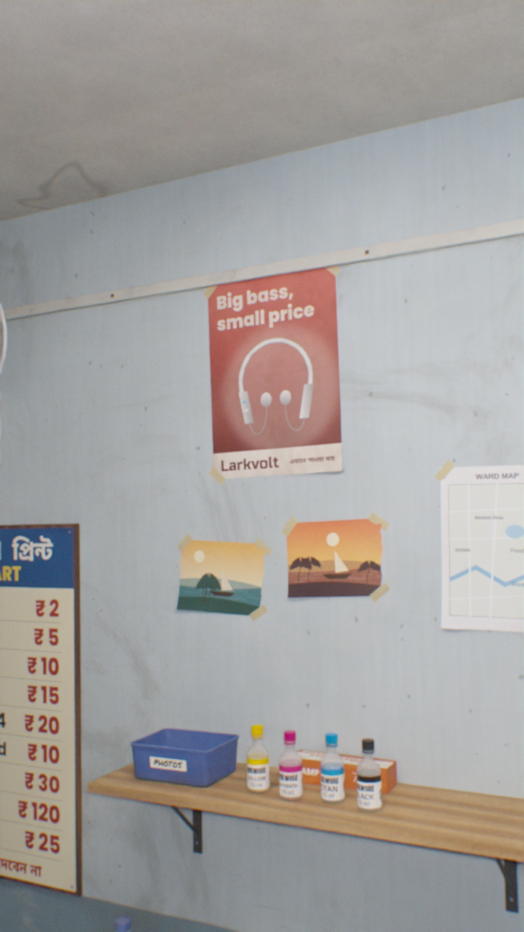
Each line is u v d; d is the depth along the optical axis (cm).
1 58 142.1
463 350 162.1
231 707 181.5
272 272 180.2
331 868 169.5
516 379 157.3
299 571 175.5
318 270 176.7
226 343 185.9
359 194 173.4
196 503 187.8
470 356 161.4
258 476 181.0
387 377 168.8
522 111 159.1
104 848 194.8
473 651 158.7
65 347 206.8
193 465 188.6
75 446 204.0
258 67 146.7
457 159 164.3
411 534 165.1
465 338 162.0
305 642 174.3
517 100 159.6
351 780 160.6
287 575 176.9
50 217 210.9
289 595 175.4
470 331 161.7
